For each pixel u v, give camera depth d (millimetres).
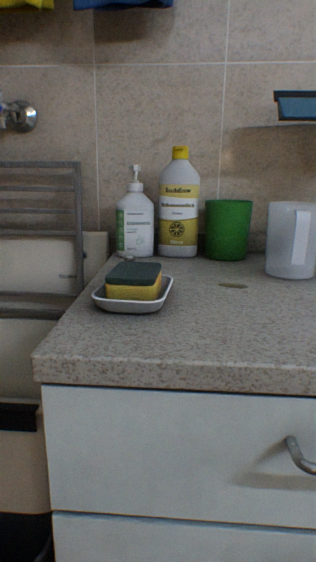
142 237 699
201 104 714
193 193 679
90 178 771
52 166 728
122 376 325
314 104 613
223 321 404
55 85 726
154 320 405
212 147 734
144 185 766
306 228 503
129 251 705
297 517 359
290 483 348
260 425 333
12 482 557
